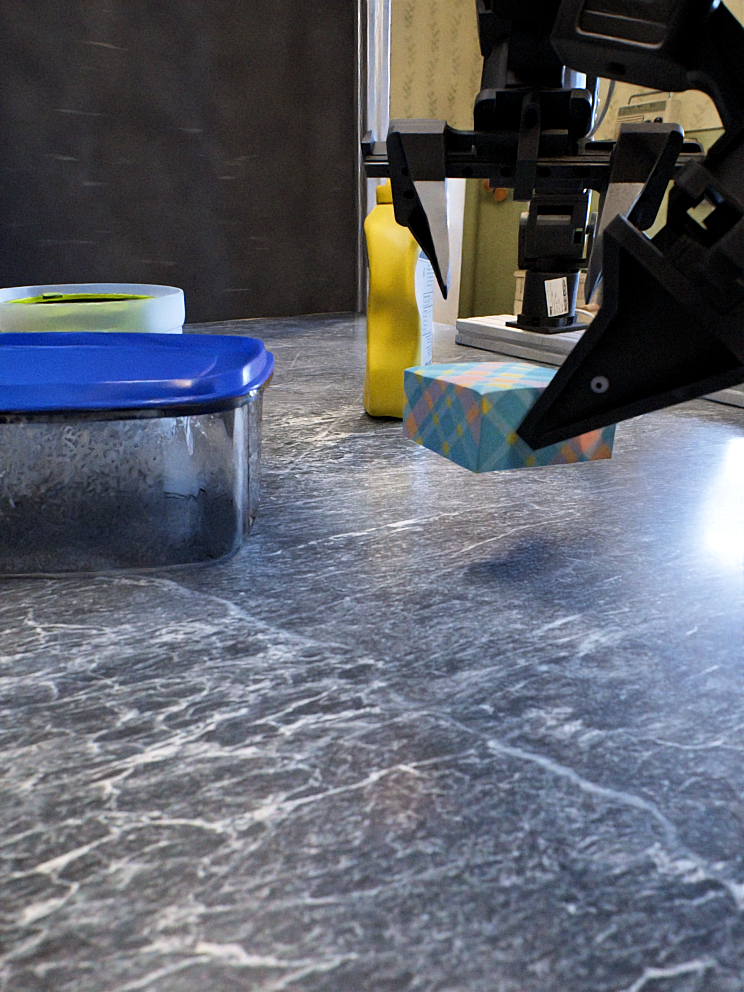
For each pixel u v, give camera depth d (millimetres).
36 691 215
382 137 1006
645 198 330
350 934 143
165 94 854
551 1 286
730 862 160
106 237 875
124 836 165
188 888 152
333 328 945
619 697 215
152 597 269
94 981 133
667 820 171
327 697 214
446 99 3401
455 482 391
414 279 468
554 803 175
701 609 264
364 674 225
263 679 222
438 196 315
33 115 784
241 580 282
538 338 723
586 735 199
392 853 161
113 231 877
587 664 231
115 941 141
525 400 244
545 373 271
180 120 874
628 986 133
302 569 292
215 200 937
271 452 438
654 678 224
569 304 732
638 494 376
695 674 226
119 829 167
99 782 181
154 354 321
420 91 3302
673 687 220
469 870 157
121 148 849
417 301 477
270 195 978
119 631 247
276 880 154
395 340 488
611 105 2941
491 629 250
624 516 348
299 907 148
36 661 229
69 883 153
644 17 201
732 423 512
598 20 206
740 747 195
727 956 139
